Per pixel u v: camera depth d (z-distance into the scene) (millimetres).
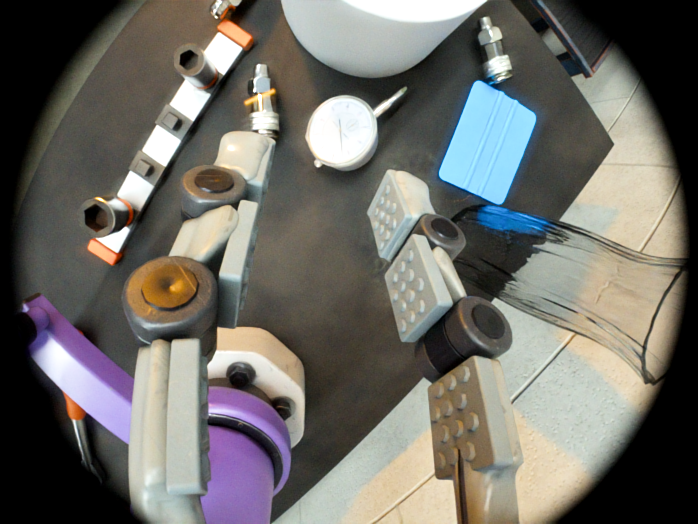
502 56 246
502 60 248
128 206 236
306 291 296
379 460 434
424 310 61
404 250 72
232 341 264
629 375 252
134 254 263
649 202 346
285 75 247
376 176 279
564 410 285
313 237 284
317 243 286
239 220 54
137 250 262
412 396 477
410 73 262
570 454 251
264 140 74
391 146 275
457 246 71
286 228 278
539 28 861
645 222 336
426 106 271
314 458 349
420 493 346
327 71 252
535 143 295
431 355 61
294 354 306
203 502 151
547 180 307
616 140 466
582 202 453
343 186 277
